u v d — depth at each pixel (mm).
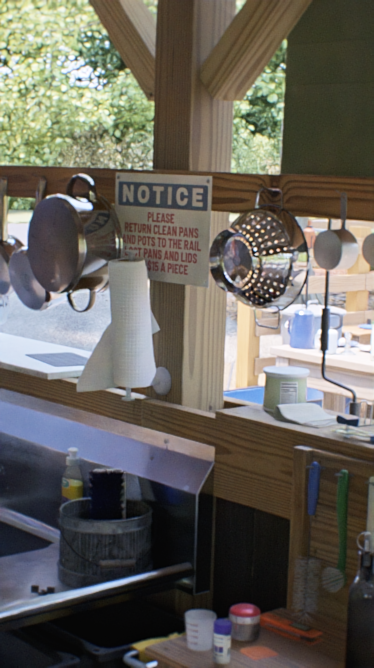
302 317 6712
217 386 3180
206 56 3031
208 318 3134
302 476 2703
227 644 2443
